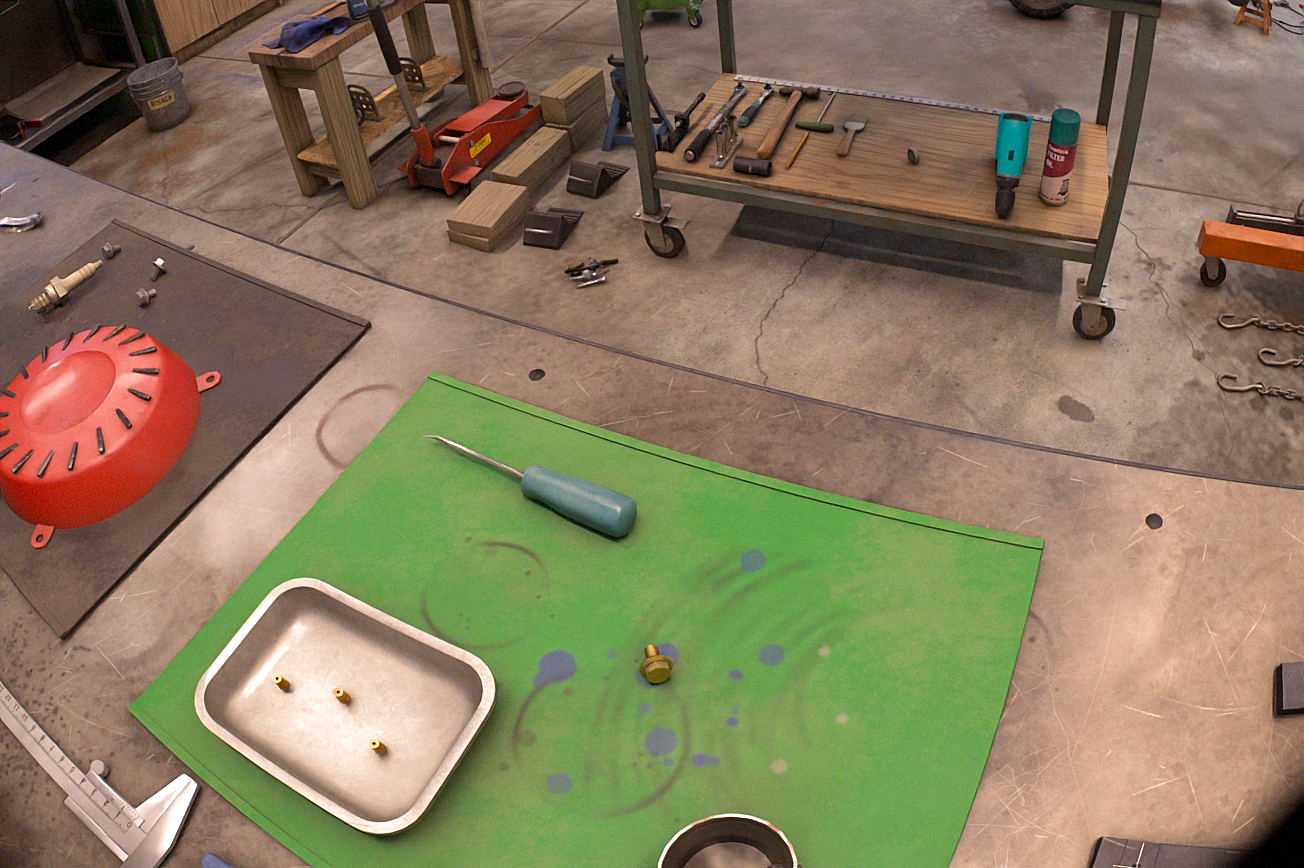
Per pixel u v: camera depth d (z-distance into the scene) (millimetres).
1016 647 289
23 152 902
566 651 329
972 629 303
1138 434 1319
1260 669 234
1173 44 2639
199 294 593
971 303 1725
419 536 393
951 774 246
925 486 380
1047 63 2621
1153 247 1753
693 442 431
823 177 1792
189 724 294
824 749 270
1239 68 2427
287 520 409
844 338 1705
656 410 455
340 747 288
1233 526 304
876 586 334
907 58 2768
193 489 426
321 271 607
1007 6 3066
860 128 1926
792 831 240
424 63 2869
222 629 344
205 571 379
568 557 374
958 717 268
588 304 1918
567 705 305
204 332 553
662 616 340
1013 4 2973
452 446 435
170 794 257
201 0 3769
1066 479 361
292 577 373
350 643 337
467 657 311
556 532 388
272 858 239
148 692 307
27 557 376
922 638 305
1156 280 1657
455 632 342
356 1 2266
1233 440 1232
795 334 1740
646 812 257
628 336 1809
